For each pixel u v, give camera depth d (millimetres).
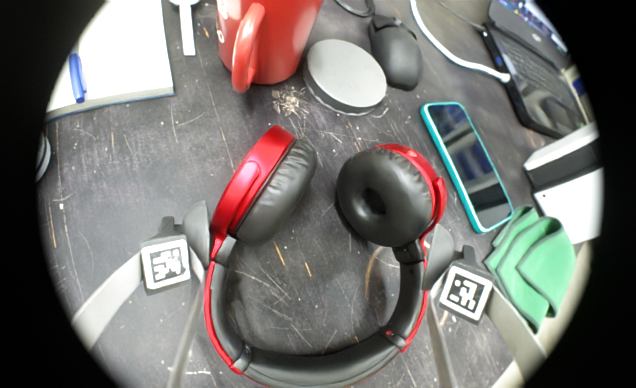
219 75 211
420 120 279
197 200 171
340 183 178
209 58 213
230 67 204
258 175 113
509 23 430
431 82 313
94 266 136
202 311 150
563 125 397
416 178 143
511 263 245
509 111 367
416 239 170
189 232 123
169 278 102
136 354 128
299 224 190
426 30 350
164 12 214
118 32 180
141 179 163
